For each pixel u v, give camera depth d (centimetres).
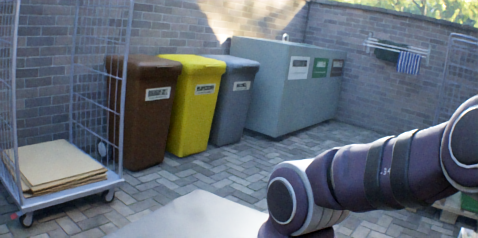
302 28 559.3
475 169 15.1
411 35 470.3
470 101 17.2
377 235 223.1
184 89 293.6
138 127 256.6
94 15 260.2
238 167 314.7
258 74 394.9
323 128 496.0
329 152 28.8
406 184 20.4
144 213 213.0
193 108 304.0
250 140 396.2
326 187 27.3
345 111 545.1
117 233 61.0
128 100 252.3
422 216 255.2
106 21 271.7
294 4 520.3
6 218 165.3
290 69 382.3
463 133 16.4
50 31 230.4
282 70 377.0
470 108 16.8
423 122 474.2
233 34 418.3
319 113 483.4
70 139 254.2
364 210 25.7
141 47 311.0
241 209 79.1
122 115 206.4
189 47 363.2
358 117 533.5
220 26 395.2
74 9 242.9
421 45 463.5
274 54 380.4
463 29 422.7
